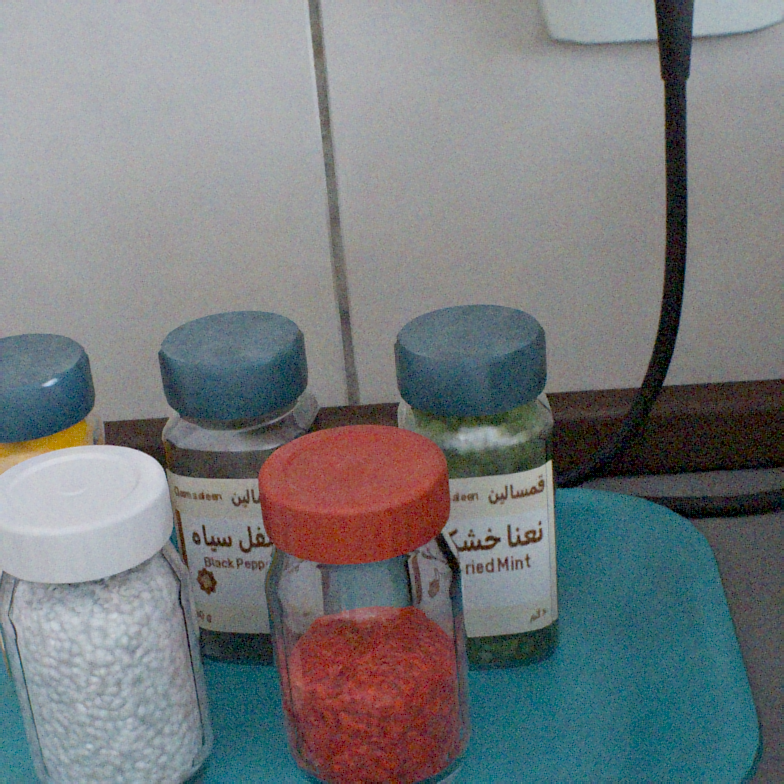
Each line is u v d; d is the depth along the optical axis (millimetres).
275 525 448
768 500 600
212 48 589
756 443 624
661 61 546
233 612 534
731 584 566
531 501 500
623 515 576
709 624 511
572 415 625
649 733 490
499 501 499
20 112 605
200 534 523
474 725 508
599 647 537
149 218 622
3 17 589
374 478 447
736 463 629
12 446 508
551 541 511
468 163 603
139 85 598
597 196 606
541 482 499
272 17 583
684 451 627
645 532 567
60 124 607
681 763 465
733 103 585
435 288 627
